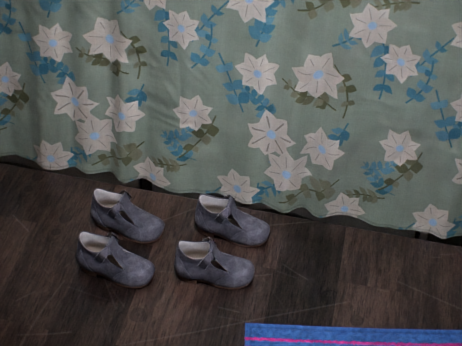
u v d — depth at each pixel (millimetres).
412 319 1385
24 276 1410
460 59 1331
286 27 1365
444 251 1512
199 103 1478
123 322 1349
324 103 1432
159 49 1440
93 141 1578
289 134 1467
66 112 1556
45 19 1434
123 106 1510
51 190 1579
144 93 1507
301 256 1485
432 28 1307
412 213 1528
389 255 1497
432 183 1481
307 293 1419
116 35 1437
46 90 1520
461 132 1407
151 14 1409
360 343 1337
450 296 1428
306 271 1458
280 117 1463
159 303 1384
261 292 1415
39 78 1509
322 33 1354
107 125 1566
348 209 1563
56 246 1469
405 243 1523
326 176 1504
